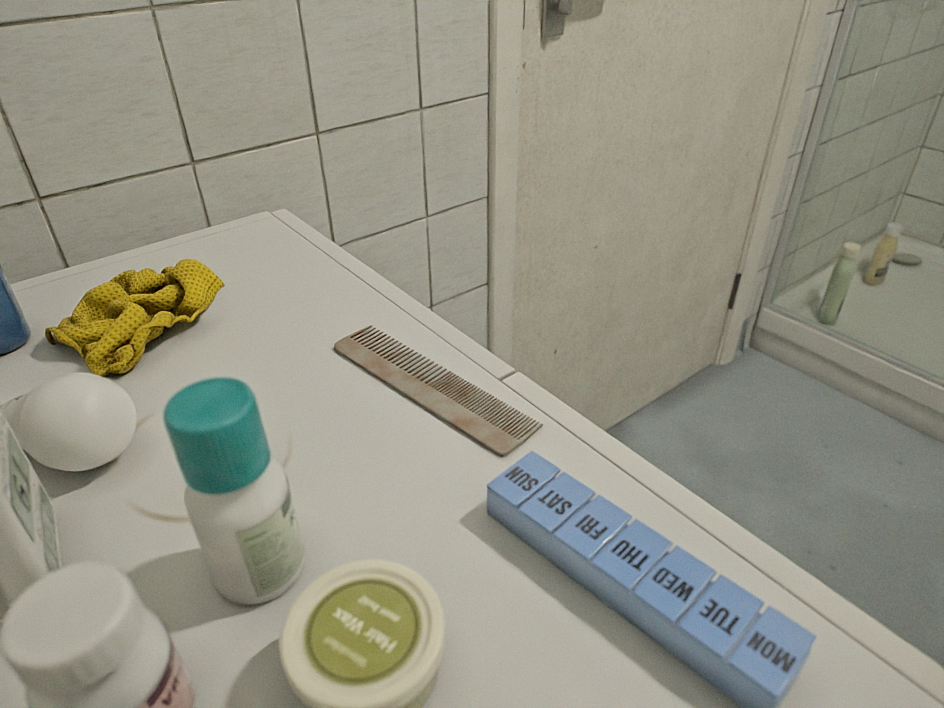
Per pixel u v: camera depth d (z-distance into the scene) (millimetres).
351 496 390
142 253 643
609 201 1244
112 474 407
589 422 442
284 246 651
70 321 527
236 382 294
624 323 1476
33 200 658
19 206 651
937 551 1360
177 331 533
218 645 316
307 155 815
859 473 1537
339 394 466
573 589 338
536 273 1206
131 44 648
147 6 643
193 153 730
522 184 1081
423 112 891
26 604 241
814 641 289
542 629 320
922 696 292
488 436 424
